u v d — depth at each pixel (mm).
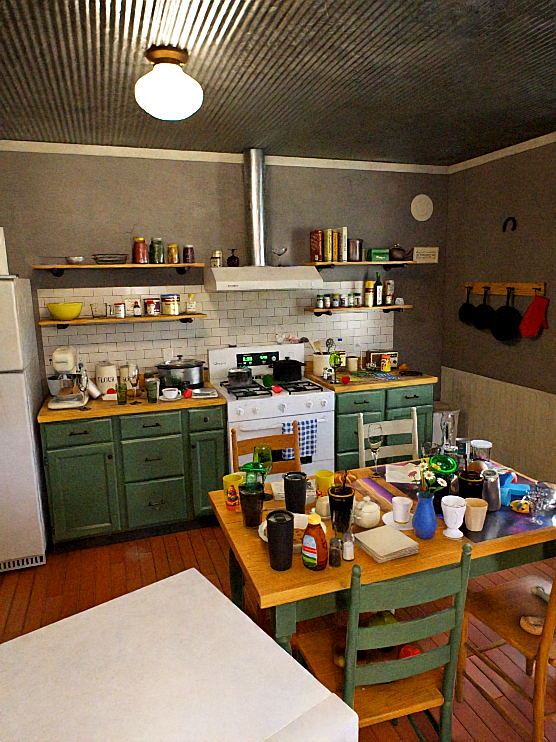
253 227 3638
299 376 3818
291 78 2307
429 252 4336
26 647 1147
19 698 1008
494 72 2286
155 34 1878
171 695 1007
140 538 3368
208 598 1309
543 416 3548
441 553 1712
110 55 2040
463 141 3476
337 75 2281
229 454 3422
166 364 3486
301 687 1021
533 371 3600
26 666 1091
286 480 1929
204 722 945
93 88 2394
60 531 3117
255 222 3631
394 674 1418
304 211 3935
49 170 3325
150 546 3292
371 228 4144
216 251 3677
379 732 1912
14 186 3275
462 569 1397
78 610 2654
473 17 1798
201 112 2764
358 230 4109
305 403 3500
